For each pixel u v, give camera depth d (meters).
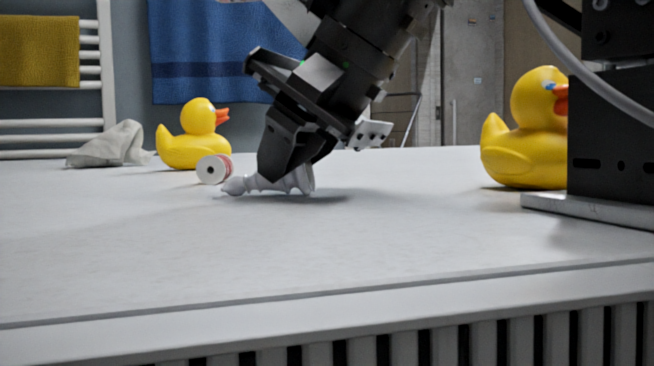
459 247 0.254
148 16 1.624
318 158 0.482
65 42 1.581
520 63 2.983
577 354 0.195
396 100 4.389
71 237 0.300
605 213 0.303
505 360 0.188
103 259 0.246
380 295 0.196
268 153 0.440
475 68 4.205
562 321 0.189
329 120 0.400
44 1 1.640
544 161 0.439
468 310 0.178
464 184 0.524
